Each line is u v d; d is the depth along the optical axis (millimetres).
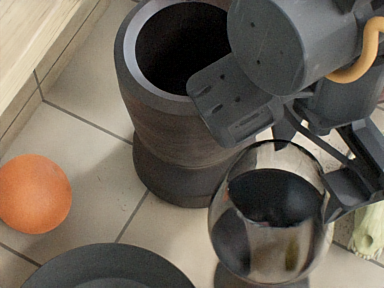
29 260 885
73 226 898
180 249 879
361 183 599
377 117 928
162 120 746
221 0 774
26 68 431
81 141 941
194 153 794
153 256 838
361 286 848
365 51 521
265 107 571
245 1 519
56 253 886
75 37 970
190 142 771
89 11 973
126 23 770
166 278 842
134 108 762
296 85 515
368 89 588
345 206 593
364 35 516
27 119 952
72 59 988
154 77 844
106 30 1002
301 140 923
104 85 970
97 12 993
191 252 877
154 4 777
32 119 957
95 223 898
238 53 545
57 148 939
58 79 977
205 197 875
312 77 513
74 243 890
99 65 982
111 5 1017
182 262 873
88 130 946
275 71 525
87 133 945
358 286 849
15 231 900
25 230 860
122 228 893
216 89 582
